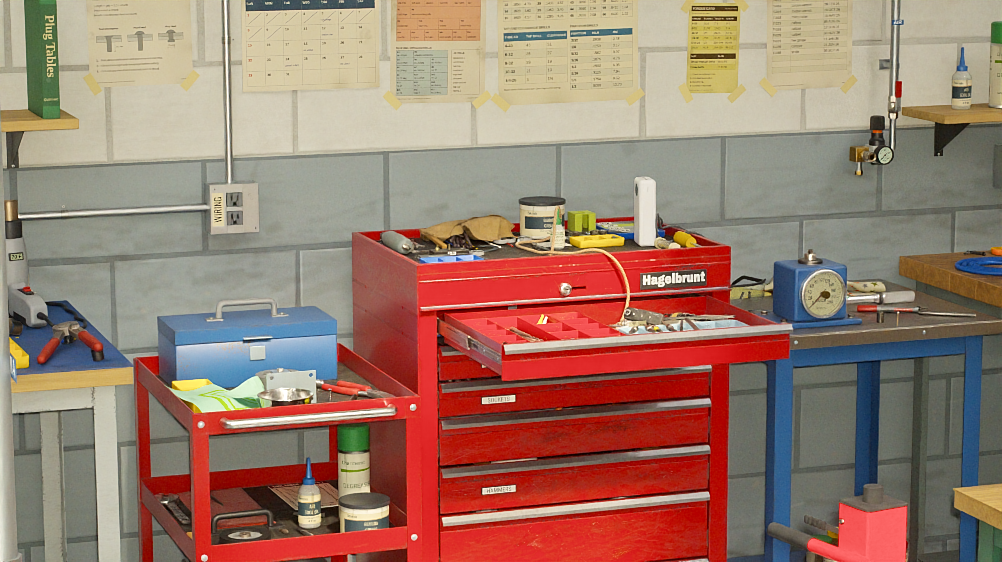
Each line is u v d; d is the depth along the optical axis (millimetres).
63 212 5092
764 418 5751
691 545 5182
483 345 4676
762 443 5760
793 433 5784
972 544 5373
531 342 4574
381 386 5010
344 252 5333
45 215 5079
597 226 5404
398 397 4770
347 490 4983
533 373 4589
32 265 5111
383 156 5330
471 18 5342
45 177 5089
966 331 5244
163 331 5087
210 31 5155
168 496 5148
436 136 5362
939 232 5826
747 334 4710
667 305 5063
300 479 5315
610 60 5468
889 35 5695
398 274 4991
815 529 5845
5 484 1189
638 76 5499
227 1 5134
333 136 5282
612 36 5460
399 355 5020
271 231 5271
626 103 5500
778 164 5653
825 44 5640
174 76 5142
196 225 5214
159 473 5275
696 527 5179
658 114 5530
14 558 1199
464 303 4916
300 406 4706
